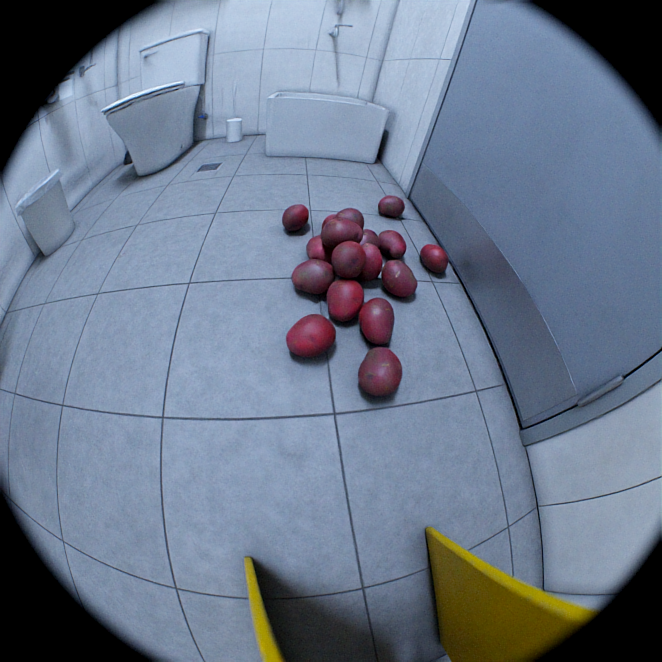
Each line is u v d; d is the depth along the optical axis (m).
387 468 0.355
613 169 0.154
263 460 0.331
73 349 0.327
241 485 0.303
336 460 0.351
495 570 0.110
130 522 0.211
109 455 0.258
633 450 0.153
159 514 0.239
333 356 0.449
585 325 0.279
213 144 1.035
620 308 0.206
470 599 0.124
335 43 0.719
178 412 0.338
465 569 0.151
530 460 0.379
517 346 0.443
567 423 0.301
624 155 0.119
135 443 0.288
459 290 0.618
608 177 0.170
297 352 0.402
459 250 0.619
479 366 0.494
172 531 0.231
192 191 0.701
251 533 0.265
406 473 0.354
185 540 0.229
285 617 0.189
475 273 0.566
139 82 0.545
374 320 0.432
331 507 0.310
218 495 0.286
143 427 0.307
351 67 0.873
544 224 0.339
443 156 0.609
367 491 0.331
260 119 1.091
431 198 0.717
